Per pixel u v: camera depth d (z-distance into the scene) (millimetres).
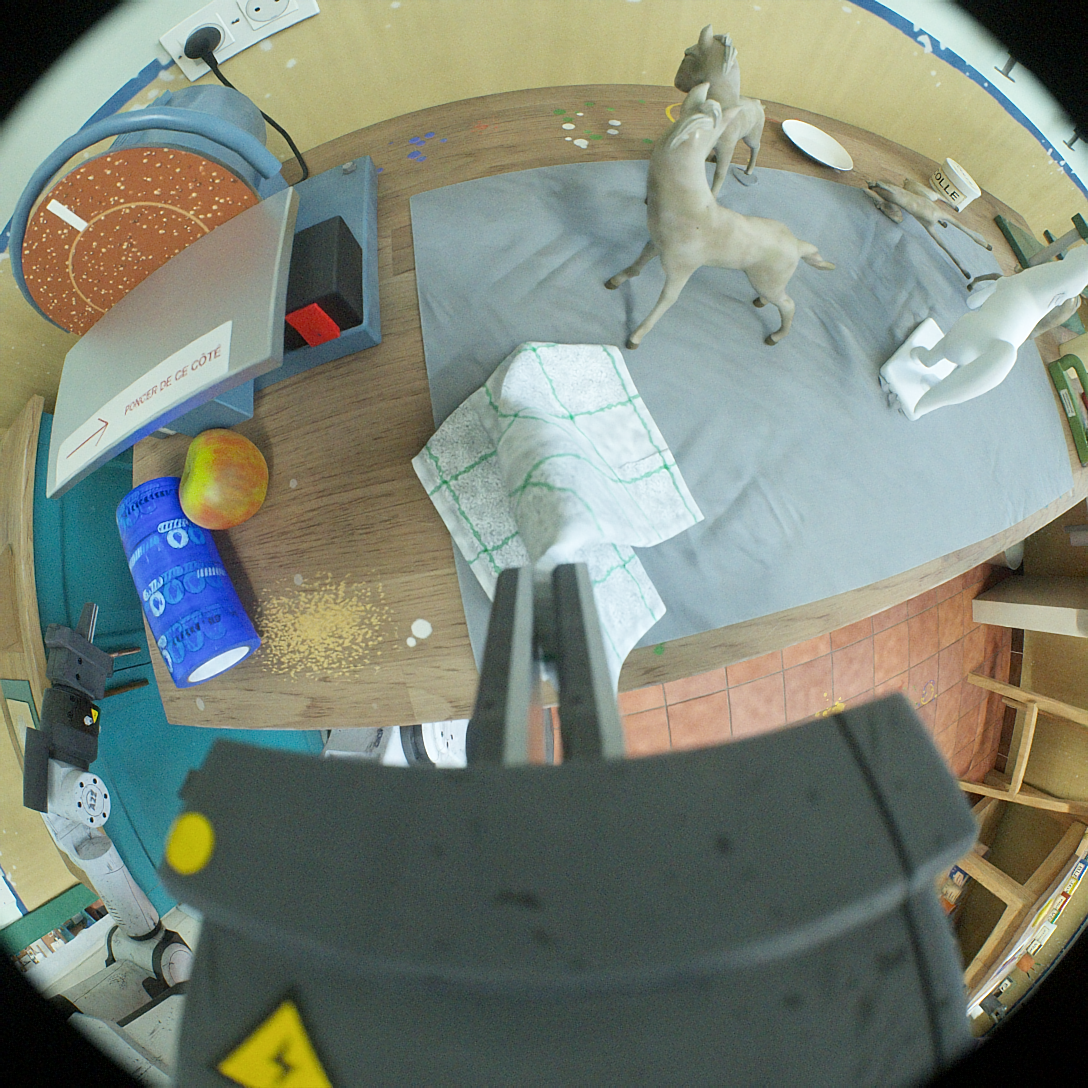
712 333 263
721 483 259
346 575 268
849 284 260
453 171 283
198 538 233
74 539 408
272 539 272
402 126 291
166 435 279
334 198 255
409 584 266
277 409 277
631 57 243
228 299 141
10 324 204
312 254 203
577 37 215
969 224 256
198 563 224
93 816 183
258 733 805
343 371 276
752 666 1099
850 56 149
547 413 222
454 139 286
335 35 154
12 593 271
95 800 198
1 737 249
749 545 256
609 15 181
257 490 245
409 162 286
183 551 217
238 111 130
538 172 277
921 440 251
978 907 641
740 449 259
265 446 276
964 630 1049
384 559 267
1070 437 234
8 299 166
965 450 248
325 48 166
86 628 301
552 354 244
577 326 268
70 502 404
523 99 287
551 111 284
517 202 276
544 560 98
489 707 58
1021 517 239
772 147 272
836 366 258
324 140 295
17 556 279
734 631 255
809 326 260
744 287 264
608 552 223
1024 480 240
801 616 252
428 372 271
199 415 212
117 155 61
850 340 258
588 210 273
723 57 111
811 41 152
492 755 50
